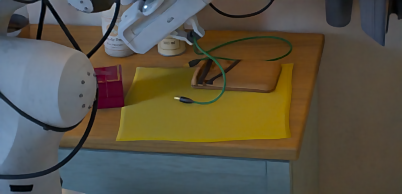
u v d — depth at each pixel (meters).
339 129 2.228
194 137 1.792
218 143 1.774
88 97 1.295
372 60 2.131
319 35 2.093
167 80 1.971
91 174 1.878
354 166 2.268
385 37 2.099
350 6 2.014
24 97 1.272
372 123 2.205
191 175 1.836
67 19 2.225
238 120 1.831
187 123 1.833
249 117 1.837
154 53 2.071
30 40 1.311
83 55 1.306
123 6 2.016
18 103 1.277
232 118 1.838
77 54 1.294
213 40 2.104
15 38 1.319
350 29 2.105
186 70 2.000
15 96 1.275
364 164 2.260
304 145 1.969
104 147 1.820
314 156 2.164
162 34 1.896
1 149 1.332
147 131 1.818
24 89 1.269
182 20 1.872
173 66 2.020
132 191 1.879
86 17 2.213
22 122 1.292
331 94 2.189
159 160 1.828
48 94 1.265
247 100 1.889
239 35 2.116
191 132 1.806
